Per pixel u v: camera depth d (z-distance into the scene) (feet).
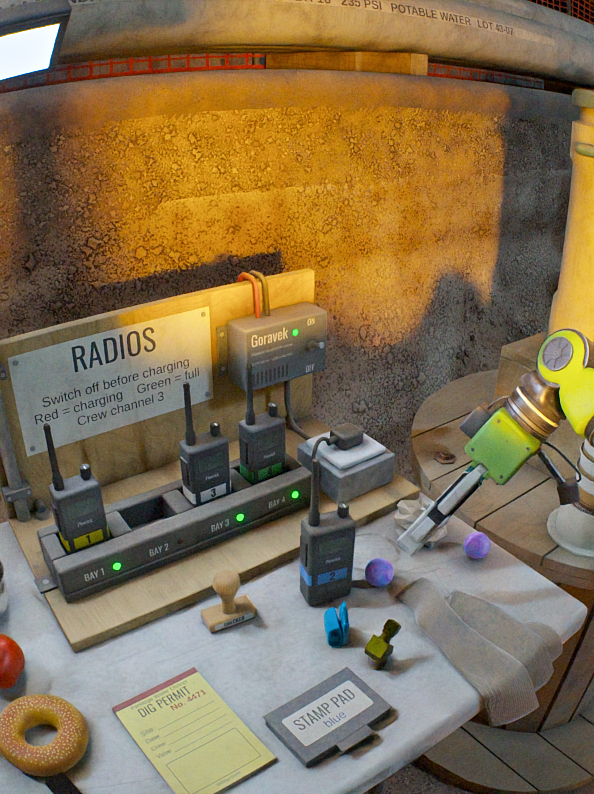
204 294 3.071
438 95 6.130
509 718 2.218
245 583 2.685
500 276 7.743
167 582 2.592
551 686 4.073
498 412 2.218
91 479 2.466
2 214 4.185
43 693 2.110
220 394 3.365
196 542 2.730
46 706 1.947
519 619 2.487
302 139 5.584
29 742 1.906
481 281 7.484
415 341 6.641
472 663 2.248
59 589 2.517
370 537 2.955
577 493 2.259
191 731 2.003
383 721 2.079
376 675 2.263
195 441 2.701
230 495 2.839
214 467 2.760
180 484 2.901
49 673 2.197
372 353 6.326
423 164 6.424
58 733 1.859
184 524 2.660
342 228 5.997
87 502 2.446
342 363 6.184
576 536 3.026
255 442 2.843
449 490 2.352
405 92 5.877
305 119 5.465
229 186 5.271
